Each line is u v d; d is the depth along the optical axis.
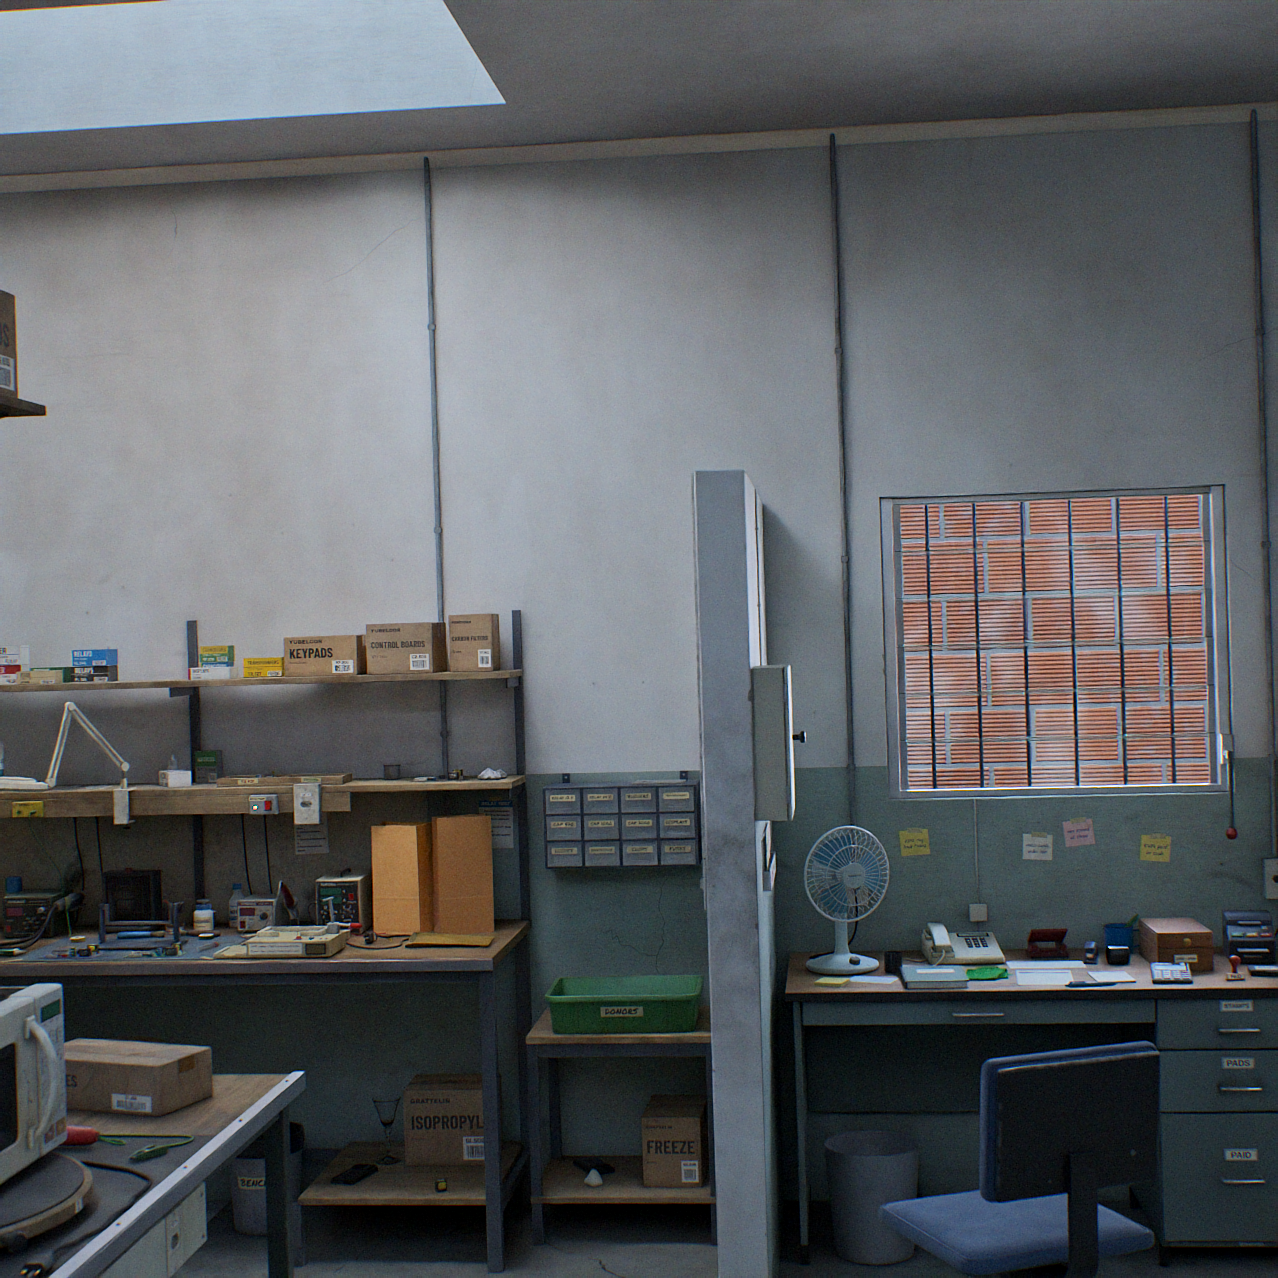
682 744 5.738
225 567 5.883
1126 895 5.603
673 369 5.733
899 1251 5.127
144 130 5.442
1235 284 5.558
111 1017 5.932
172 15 5.374
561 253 5.766
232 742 5.885
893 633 5.689
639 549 5.748
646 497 5.744
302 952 5.189
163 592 5.905
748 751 4.468
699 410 5.725
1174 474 5.580
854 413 5.677
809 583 5.694
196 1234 3.047
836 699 5.688
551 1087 5.751
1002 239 5.627
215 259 5.880
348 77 5.322
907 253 5.657
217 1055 5.897
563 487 5.771
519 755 5.760
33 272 5.942
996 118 5.588
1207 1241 5.005
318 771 5.857
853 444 5.678
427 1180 5.385
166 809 5.620
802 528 5.695
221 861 5.879
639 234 5.741
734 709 4.471
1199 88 5.343
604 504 5.758
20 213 5.945
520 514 5.785
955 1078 5.613
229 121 5.375
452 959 5.126
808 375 5.690
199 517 5.891
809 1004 5.093
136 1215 2.758
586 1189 5.424
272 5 5.344
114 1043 3.542
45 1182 2.780
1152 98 5.432
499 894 5.800
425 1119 5.531
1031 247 5.619
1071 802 5.618
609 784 5.674
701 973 5.737
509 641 5.791
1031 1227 3.941
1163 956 5.213
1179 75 5.208
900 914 5.673
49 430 5.940
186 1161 3.036
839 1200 5.155
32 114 5.420
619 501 5.753
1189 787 5.601
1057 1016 5.025
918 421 5.657
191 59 5.369
